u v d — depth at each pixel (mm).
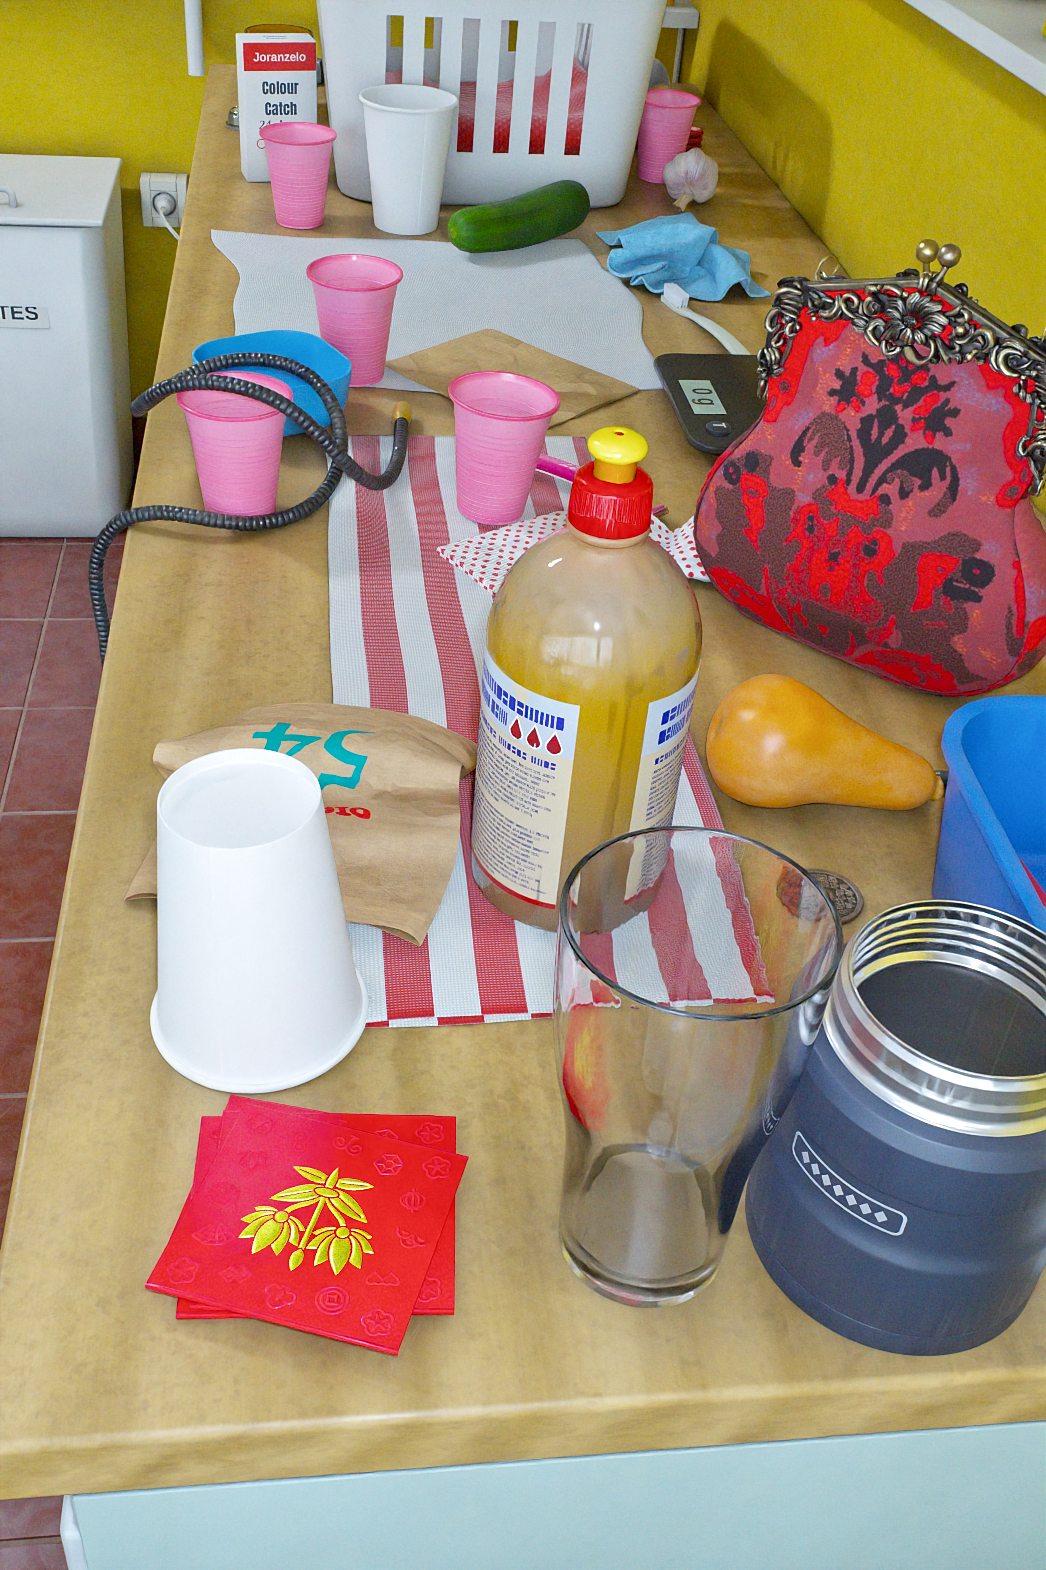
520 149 1477
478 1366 516
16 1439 486
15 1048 1783
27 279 2430
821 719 733
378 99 1412
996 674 821
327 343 1094
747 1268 554
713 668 871
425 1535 548
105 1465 495
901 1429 540
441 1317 530
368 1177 564
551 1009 645
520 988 654
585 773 622
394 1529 542
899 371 801
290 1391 504
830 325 814
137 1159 574
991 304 1135
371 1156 572
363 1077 613
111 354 2553
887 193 1334
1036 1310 548
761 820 763
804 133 1552
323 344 1098
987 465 790
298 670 842
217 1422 494
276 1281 523
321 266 1129
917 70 1264
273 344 1112
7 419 2576
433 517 987
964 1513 585
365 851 716
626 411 1145
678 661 606
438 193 1422
